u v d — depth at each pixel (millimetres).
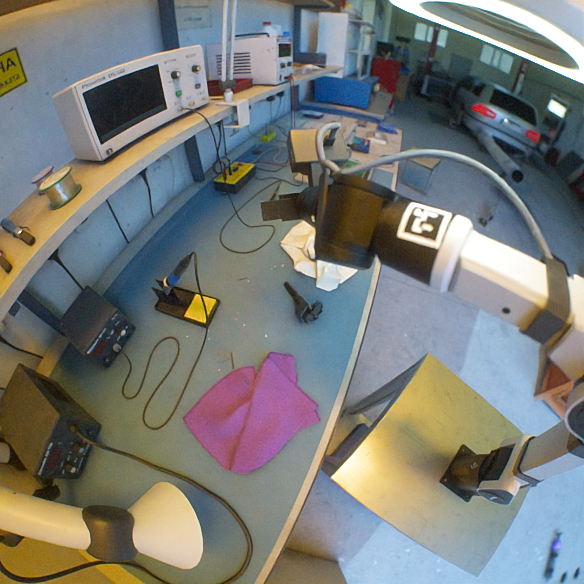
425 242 148
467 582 497
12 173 273
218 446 382
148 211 742
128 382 441
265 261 639
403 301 1591
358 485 331
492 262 128
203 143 864
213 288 588
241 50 536
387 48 3266
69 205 260
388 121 3872
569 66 65
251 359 490
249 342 511
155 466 343
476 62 6154
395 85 3648
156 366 468
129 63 258
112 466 331
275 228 712
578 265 1920
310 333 526
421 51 6949
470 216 2218
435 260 146
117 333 453
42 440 232
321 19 980
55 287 476
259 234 697
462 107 4109
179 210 768
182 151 779
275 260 642
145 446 368
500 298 124
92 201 272
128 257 649
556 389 948
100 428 373
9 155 249
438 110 5241
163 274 610
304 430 410
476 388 1220
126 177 315
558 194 3119
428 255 148
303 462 375
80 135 279
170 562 144
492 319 1502
